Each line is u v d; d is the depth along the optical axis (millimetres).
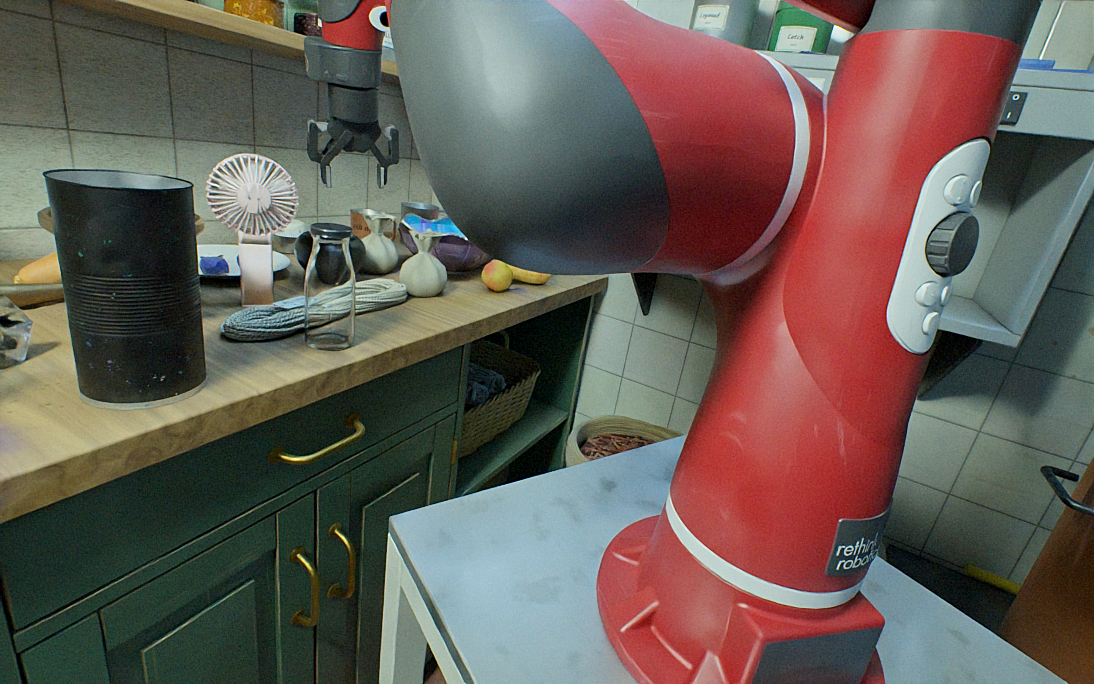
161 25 845
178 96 928
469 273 1131
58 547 441
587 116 212
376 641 921
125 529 485
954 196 256
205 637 600
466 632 353
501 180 218
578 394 1478
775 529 303
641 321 1338
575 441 1131
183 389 505
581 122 211
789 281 304
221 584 605
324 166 852
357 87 794
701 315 1260
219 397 521
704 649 337
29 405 461
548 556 431
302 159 1170
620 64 218
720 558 326
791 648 311
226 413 517
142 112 889
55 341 574
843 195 274
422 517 450
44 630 450
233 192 713
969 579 1095
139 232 436
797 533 300
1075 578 717
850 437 290
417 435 846
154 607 533
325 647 796
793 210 290
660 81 227
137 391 475
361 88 804
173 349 485
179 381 499
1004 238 916
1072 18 858
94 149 848
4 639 425
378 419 751
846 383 286
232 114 1015
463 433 1121
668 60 234
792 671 319
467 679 331
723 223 273
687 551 346
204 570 572
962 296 998
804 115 278
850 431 290
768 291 316
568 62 211
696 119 237
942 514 1108
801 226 296
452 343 821
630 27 229
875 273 271
